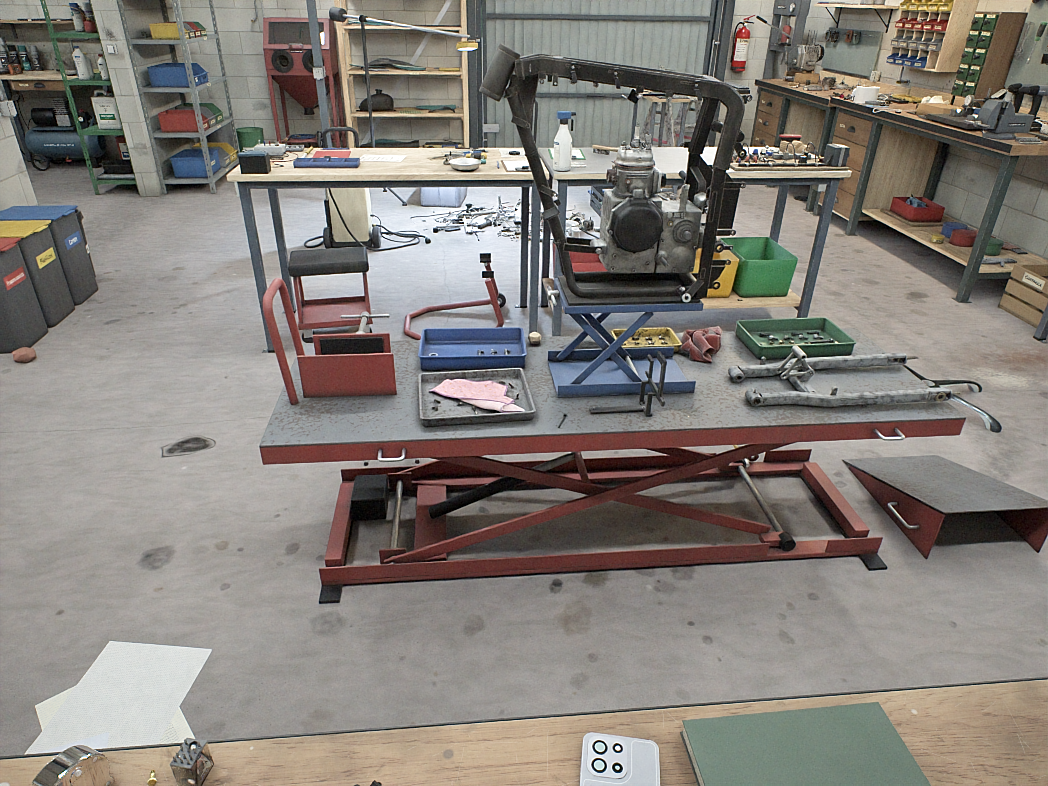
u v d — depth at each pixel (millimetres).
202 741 671
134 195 6023
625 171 1765
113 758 693
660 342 2313
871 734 705
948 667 1868
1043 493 2540
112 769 683
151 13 5978
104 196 5980
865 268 4654
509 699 1764
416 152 3469
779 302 3629
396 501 2343
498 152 3500
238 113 7143
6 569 2132
